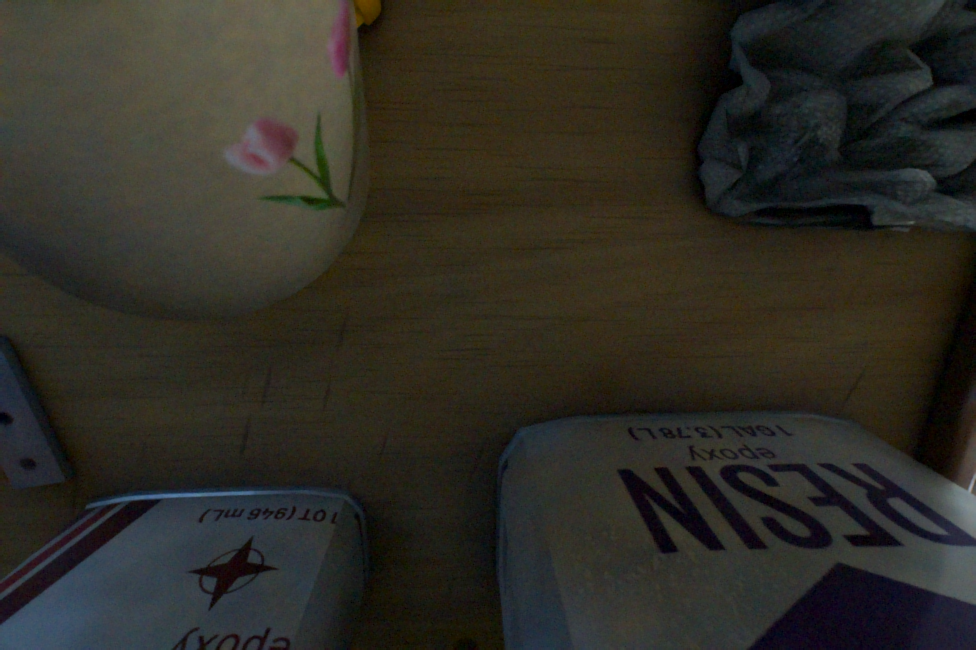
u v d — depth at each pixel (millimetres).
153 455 192
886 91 144
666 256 182
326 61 51
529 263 179
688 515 141
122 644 134
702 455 172
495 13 154
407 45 155
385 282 178
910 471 169
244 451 194
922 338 199
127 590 151
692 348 194
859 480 159
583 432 188
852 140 158
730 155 158
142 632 137
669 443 179
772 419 199
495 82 160
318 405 190
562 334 188
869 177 147
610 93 163
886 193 147
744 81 143
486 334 186
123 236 55
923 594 116
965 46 141
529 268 180
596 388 196
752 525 137
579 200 173
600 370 194
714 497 149
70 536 175
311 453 197
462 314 183
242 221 61
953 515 144
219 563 161
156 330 177
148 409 186
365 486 203
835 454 174
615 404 199
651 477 159
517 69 159
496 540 212
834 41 137
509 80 160
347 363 186
